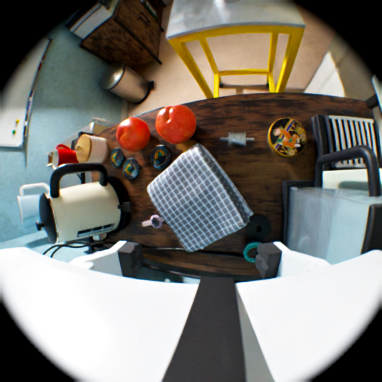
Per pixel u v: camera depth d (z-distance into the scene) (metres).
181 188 0.273
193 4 0.257
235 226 0.241
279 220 0.280
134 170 0.380
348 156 0.092
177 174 0.272
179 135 0.270
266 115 0.263
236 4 0.216
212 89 1.087
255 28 0.244
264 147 0.274
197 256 0.355
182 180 0.271
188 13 0.270
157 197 0.293
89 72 0.880
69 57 0.653
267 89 0.934
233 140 0.270
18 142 0.494
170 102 1.232
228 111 0.289
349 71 0.274
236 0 0.208
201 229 0.276
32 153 0.605
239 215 0.234
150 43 0.970
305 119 0.234
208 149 0.315
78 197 0.286
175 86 1.195
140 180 0.388
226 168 0.307
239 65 0.970
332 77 0.410
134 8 0.643
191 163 0.258
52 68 0.566
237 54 0.954
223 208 0.247
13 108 0.406
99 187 0.352
